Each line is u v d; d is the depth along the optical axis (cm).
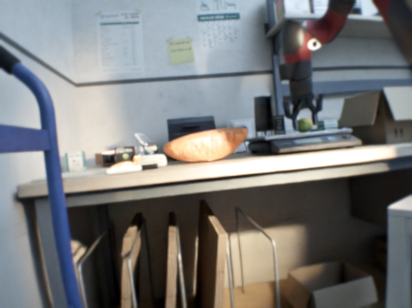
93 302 128.9
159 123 144.2
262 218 152.0
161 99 144.0
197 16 144.8
